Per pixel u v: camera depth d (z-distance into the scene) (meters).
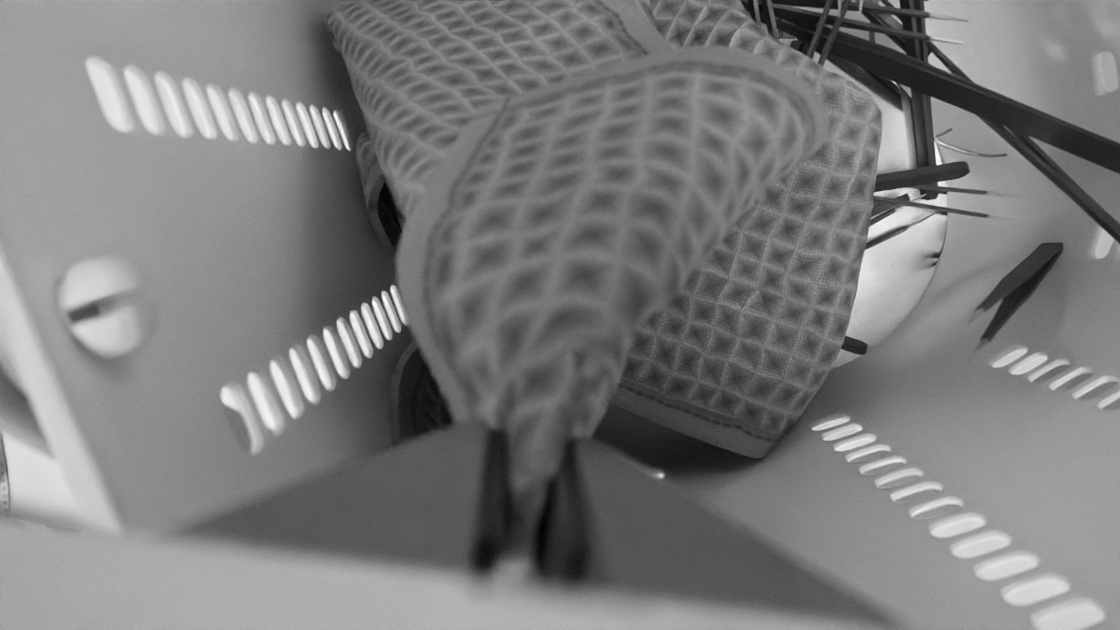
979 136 0.298
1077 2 0.257
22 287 0.100
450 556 0.058
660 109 0.136
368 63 0.210
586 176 0.122
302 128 0.215
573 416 0.097
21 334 0.099
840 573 0.181
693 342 0.252
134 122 0.137
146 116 0.296
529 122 0.147
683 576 0.061
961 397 0.248
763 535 0.207
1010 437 0.215
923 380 0.270
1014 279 0.233
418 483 0.074
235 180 0.166
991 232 0.298
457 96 0.180
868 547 0.187
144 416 0.114
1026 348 0.261
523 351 0.100
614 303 0.105
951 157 0.302
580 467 0.089
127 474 0.106
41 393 0.100
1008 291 0.222
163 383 0.120
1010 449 0.209
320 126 0.233
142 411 0.114
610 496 0.079
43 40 0.119
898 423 0.245
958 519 0.188
